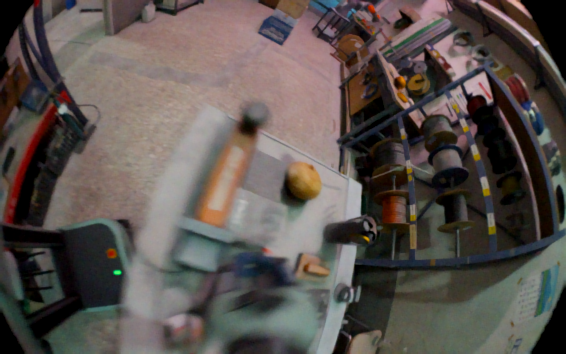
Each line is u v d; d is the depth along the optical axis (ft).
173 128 3.677
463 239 2.472
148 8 3.253
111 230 1.959
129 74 3.299
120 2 2.131
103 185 2.607
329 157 5.790
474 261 1.400
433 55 3.582
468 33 2.129
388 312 3.380
